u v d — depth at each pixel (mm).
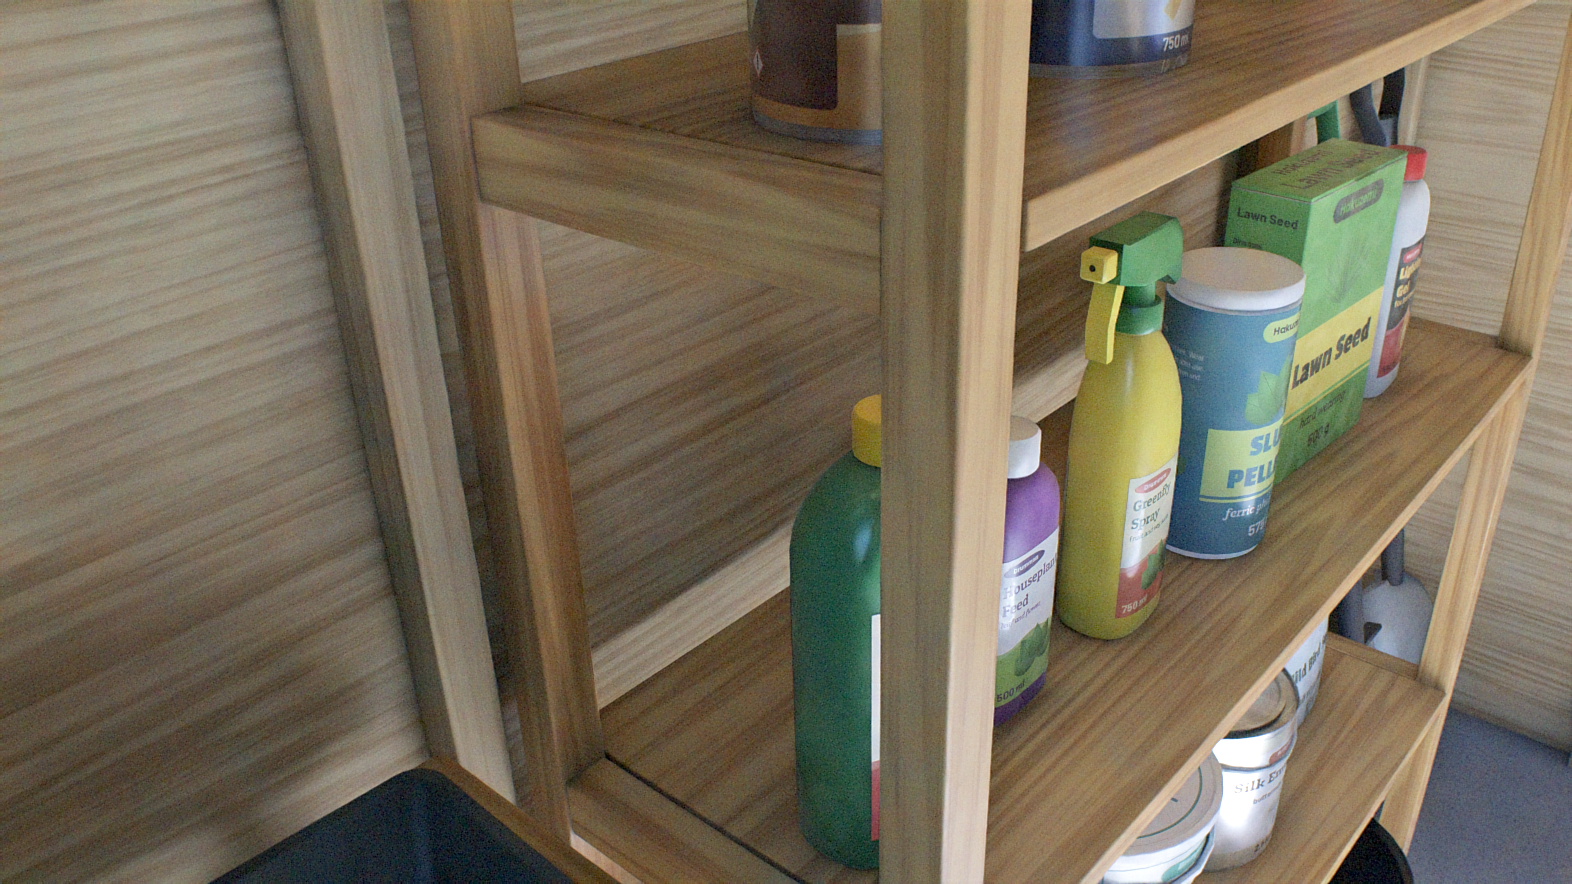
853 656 605
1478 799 1820
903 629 494
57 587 559
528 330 625
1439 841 1753
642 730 779
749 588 944
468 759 732
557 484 669
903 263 427
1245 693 789
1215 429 868
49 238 515
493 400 633
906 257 425
